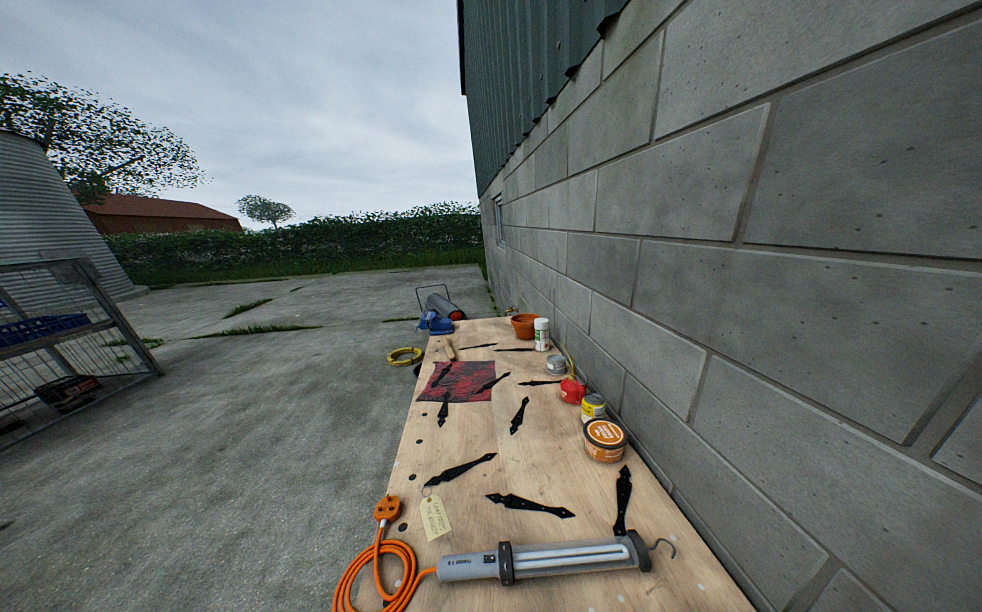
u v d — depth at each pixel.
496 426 0.847
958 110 0.209
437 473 0.699
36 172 5.318
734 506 0.461
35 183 5.247
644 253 0.600
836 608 0.335
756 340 0.385
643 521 0.565
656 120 0.511
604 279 0.796
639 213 0.598
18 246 4.961
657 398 0.634
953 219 0.217
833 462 0.317
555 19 0.862
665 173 0.508
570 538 0.542
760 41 0.329
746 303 0.392
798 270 0.324
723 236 0.412
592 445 0.693
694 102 0.428
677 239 0.507
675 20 0.441
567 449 0.749
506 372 1.143
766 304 0.365
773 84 0.323
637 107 0.556
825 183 0.290
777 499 0.387
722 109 0.386
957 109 0.209
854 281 0.278
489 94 2.222
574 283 1.027
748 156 0.361
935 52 0.215
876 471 0.282
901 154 0.238
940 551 0.247
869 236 0.264
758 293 0.373
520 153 1.561
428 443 0.796
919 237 0.235
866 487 0.291
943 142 0.217
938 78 0.215
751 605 0.438
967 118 0.206
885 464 0.275
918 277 0.238
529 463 0.713
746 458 0.426
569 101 0.858
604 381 0.892
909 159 0.234
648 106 0.526
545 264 1.375
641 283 0.626
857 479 0.298
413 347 2.894
